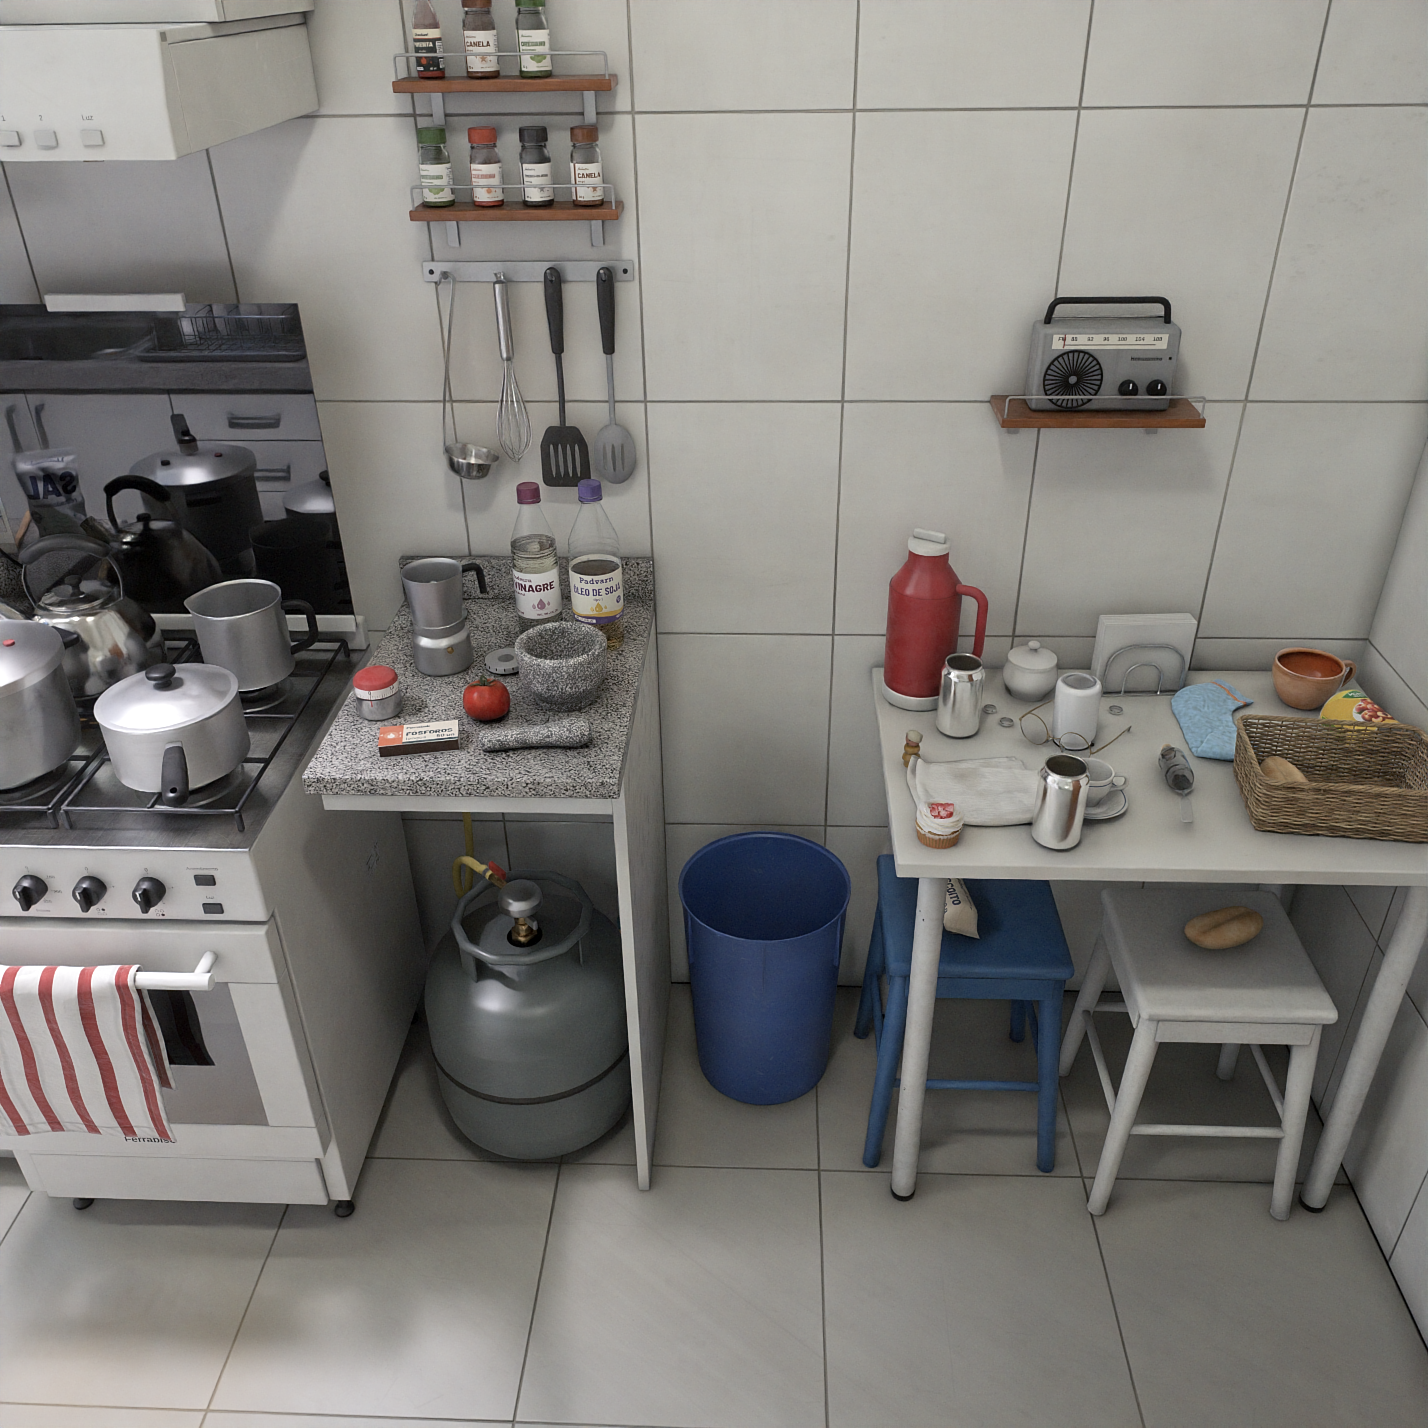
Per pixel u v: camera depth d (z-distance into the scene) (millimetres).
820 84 1683
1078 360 1776
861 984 2531
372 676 1742
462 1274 1994
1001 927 2011
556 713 1769
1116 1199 2097
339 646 1997
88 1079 1724
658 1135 2223
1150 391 1781
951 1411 1797
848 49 1660
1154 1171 2144
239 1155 1901
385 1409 1810
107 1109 1758
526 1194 2121
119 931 1671
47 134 1305
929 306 1828
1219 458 1929
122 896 1654
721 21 1649
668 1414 1798
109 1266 2015
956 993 1968
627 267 1814
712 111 1707
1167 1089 2296
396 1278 1989
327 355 1906
